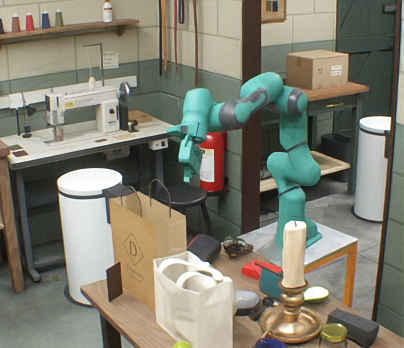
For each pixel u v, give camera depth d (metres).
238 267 2.283
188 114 2.125
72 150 3.555
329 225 4.444
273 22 4.795
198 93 2.134
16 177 3.556
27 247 3.711
